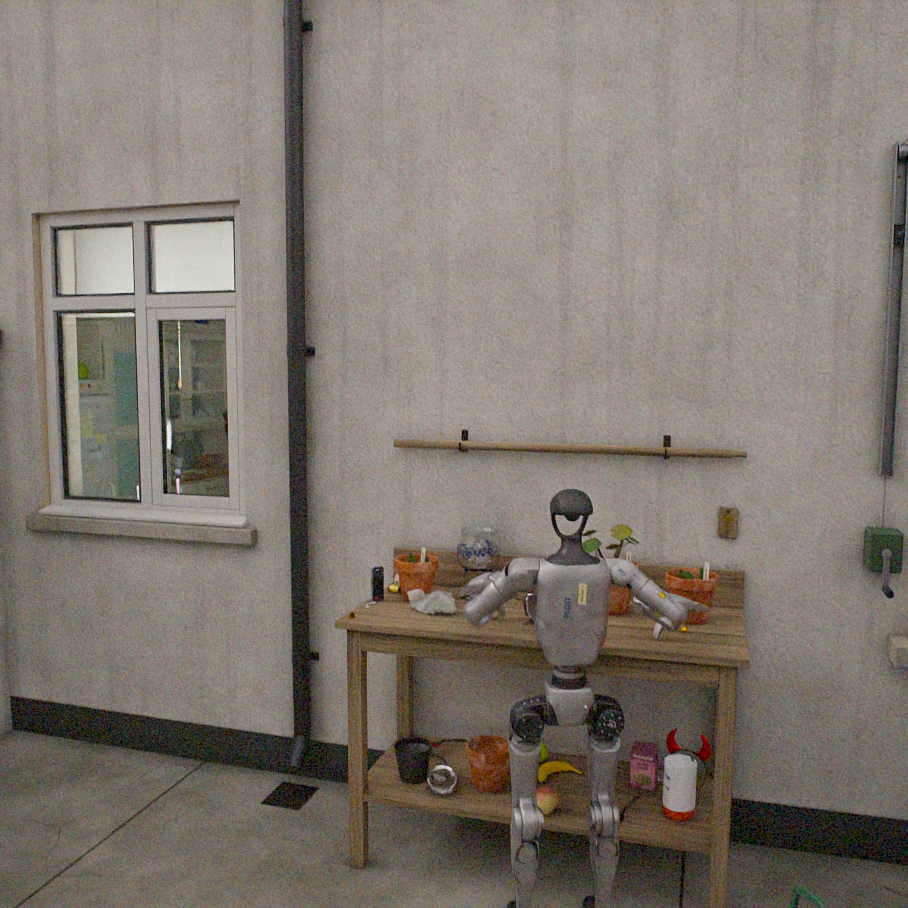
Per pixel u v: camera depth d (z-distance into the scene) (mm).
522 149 2945
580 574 2308
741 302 2792
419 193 3064
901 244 2638
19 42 3482
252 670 3455
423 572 2901
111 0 3342
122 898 2621
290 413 3204
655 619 2394
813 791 2878
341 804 3216
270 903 2609
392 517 3216
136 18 3318
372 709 3319
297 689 3309
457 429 3110
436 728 3250
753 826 2942
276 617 3399
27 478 3683
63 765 3502
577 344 2957
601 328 2929
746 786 2940
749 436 2826
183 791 3301
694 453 2830
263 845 2931
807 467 2784
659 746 3013
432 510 3168
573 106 2882
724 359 2825
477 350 3060
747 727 2920
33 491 3681
